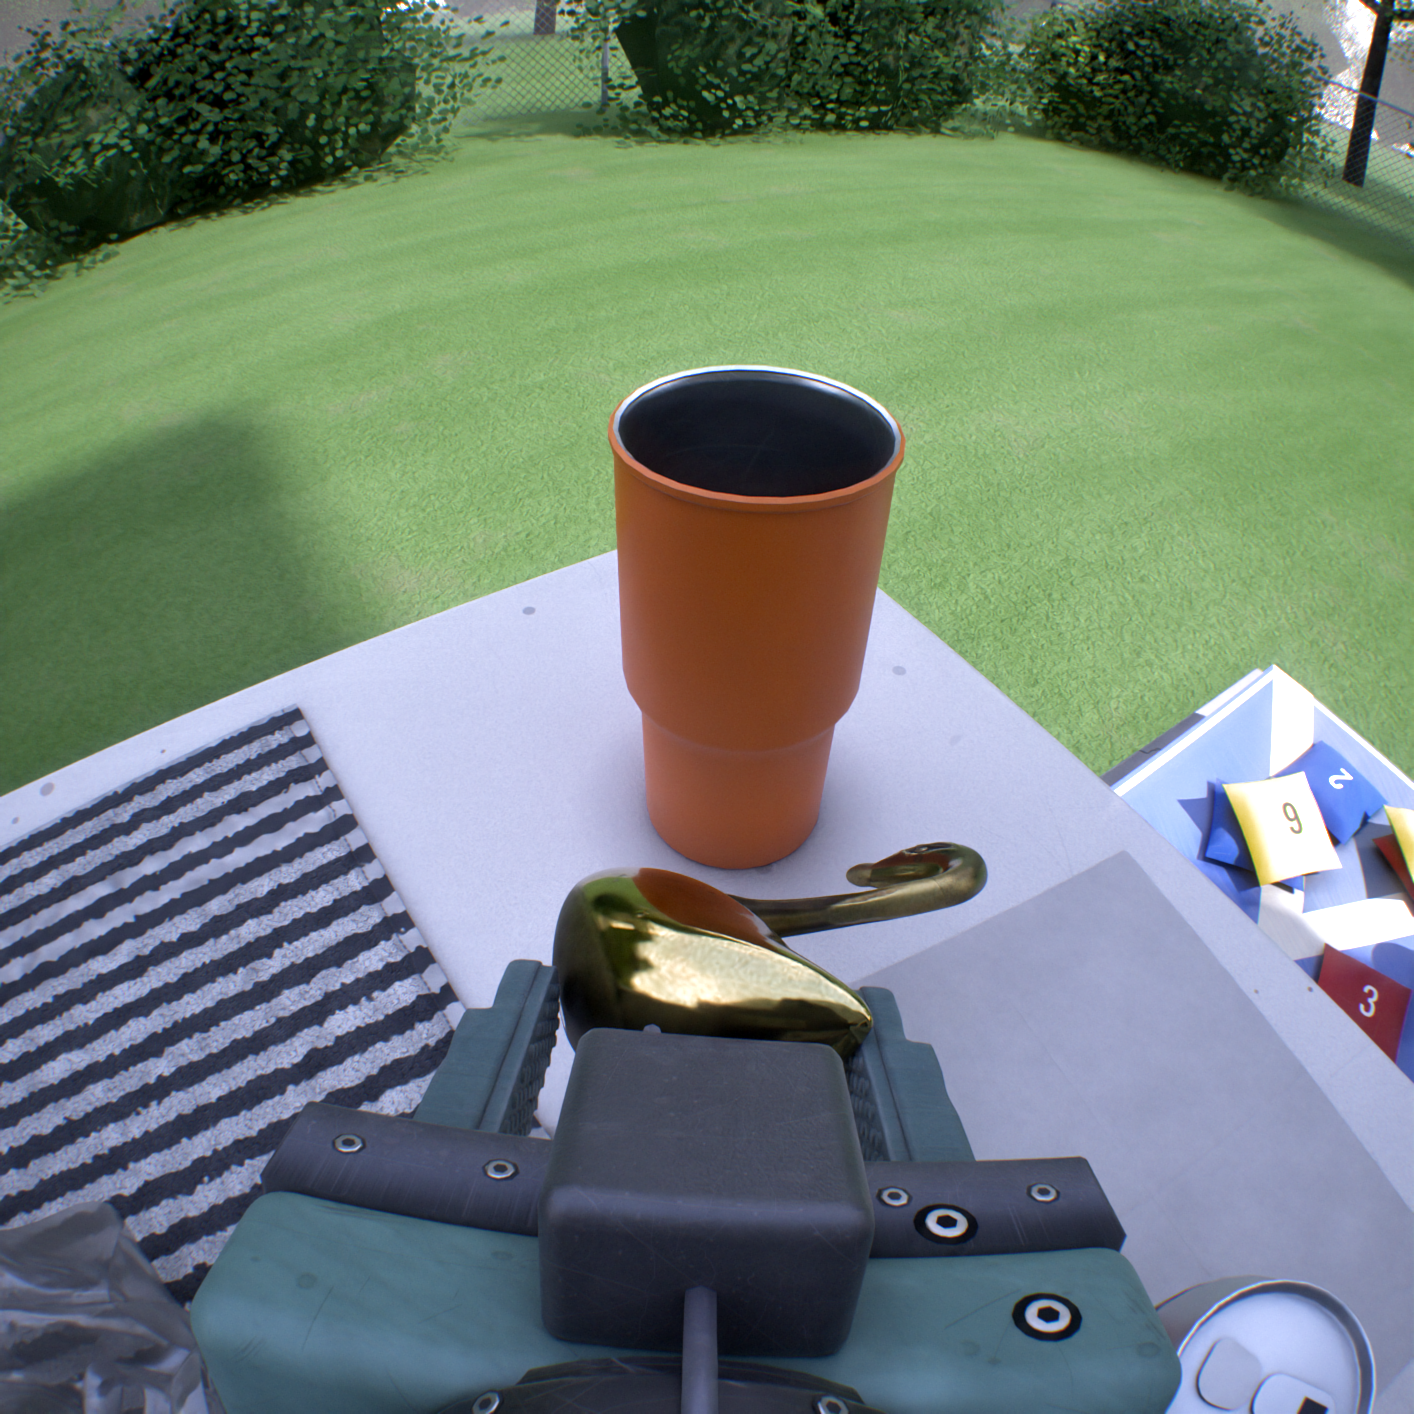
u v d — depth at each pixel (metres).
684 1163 0.087
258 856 0.363
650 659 0.309
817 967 0.184
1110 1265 0.098
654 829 0.390
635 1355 0.083
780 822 0.362
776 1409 0.070
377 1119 0.119
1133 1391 0.079
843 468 0.320
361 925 0.345
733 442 0.330
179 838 0.366
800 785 0.353
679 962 0.187
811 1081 0.104
